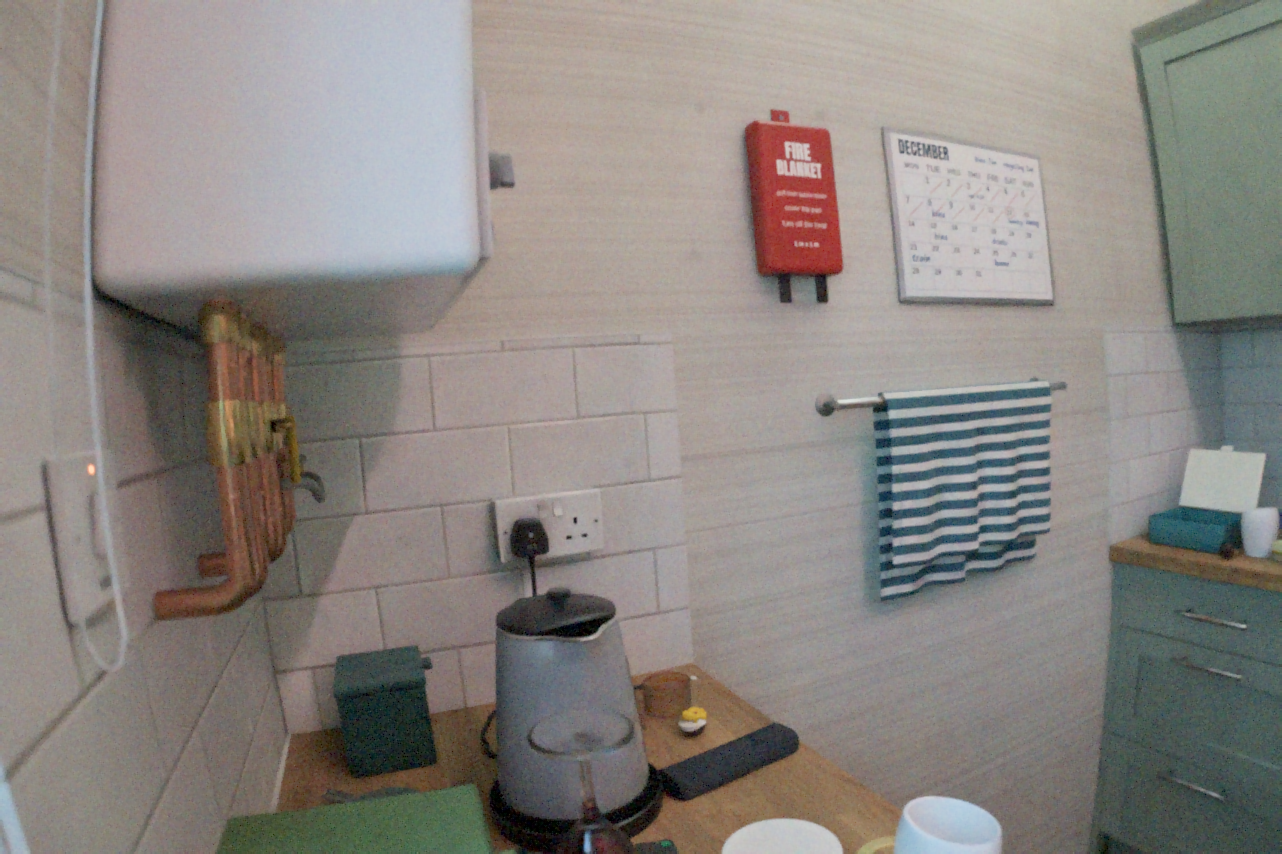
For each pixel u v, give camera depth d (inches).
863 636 48.28
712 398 43.36
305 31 16.37
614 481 40.81
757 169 42.61
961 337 51.00
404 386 36.35
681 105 42.12
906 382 49.02
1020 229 52.99
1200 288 58.32
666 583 42.17
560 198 39.52
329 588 35.07
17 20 10.42
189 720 18.58
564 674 24.79
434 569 37.14
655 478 41.73
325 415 34.86
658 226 41.77
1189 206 58.14
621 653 26.68
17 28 10.46
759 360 44.51
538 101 38.82
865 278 47.49
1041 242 54.00
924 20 49.59
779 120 44.51
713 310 43.24
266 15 15.95
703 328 43.02
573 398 39.79
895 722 49.82
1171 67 57.01
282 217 16.46
